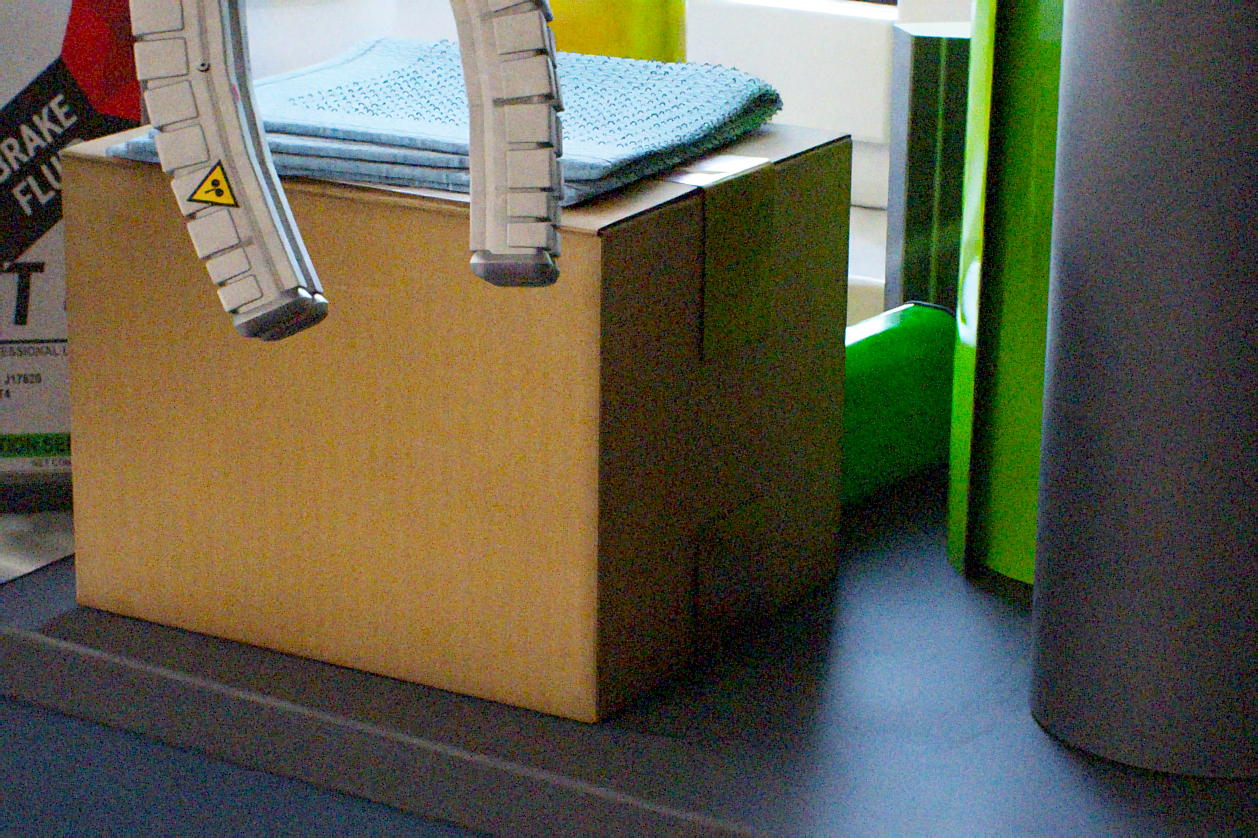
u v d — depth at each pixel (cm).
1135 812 101.6
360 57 122.2
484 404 106.7
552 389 105.2
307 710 109.1
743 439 113.8
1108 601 104.0
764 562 116.7
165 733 112.9
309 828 113.1
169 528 115.0
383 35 173.0
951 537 123.8
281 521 112.3
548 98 82.8
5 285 124.5
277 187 85.6
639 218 105.0
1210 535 101.7
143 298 113.0
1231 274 99.3
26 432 126.2
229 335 111.5
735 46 161.2
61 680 115.2
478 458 107.4
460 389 107.1
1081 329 103.0
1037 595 107.9
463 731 107.3
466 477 107.8
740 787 103.1
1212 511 101.5
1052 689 107.0
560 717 108.5
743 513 114.3
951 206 135.8
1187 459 101.3
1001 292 120.6
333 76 118.7
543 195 81.8
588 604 106.6
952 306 137.1
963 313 121.3
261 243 82.3
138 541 115.8
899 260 137.3
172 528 114.9
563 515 106.2
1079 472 104.1
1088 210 101.9
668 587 110.6
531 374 105.5
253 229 82.2
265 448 111.9
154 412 114.0
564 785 103.7
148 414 114.2
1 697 120.2
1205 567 102.0
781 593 118.3
